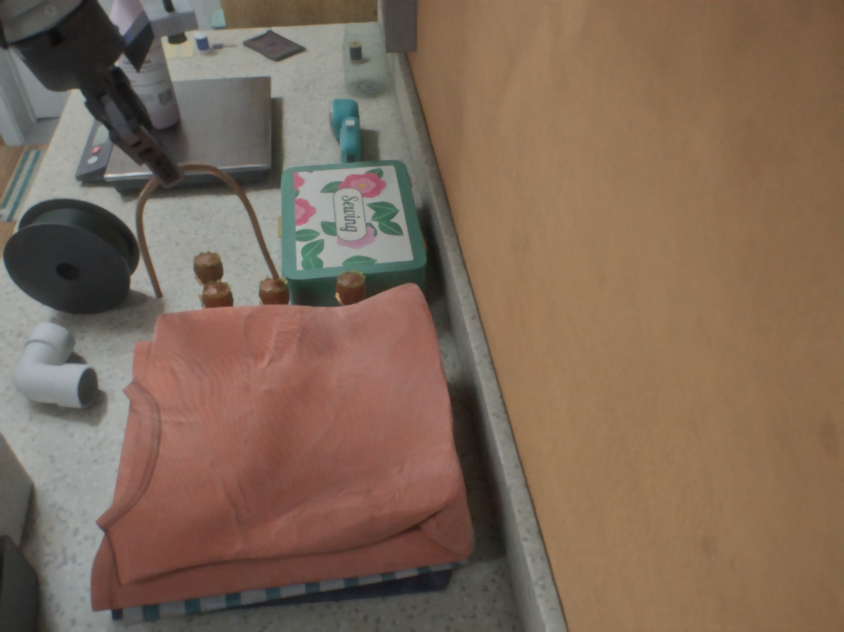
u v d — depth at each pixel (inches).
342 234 36.95
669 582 14.75
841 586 9.39
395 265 35.28
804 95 9.20
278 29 62.35
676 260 13.10
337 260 35.50
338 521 23.83
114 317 37.39
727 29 10.79
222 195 45.05
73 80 22.82
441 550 24.84
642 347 14.97
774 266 10.16
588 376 18.55
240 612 26.56
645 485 15.51
